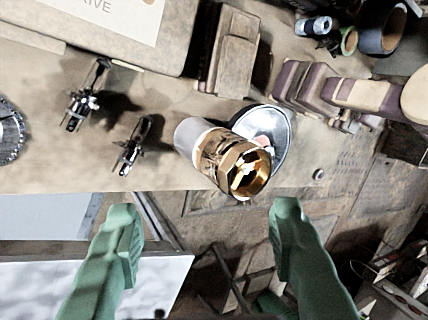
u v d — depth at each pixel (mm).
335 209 2778
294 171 567
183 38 258
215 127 313
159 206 662
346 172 2574
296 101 396
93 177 325
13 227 849
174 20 246
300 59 446
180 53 262
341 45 464
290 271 110
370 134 2546
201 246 1790
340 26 470
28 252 349
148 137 345
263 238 2196
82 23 208
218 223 1795
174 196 1488
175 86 339
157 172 374
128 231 125
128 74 301
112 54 230
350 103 329
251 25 323
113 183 343
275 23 388
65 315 81
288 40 415
